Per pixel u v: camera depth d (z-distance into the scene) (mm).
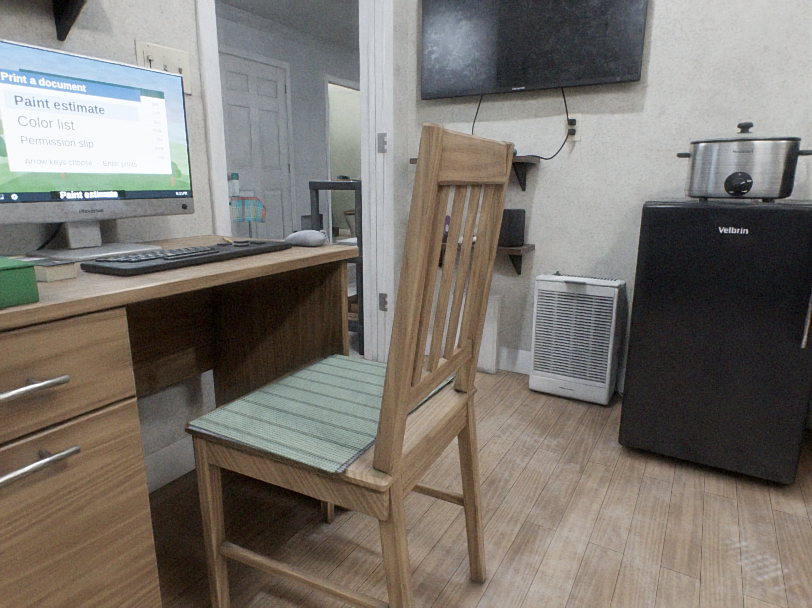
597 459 1712
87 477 771
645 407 1658
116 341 785
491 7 2170
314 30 5425
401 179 2559
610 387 2105
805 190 1813
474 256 961
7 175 991
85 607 792
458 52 2279
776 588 1170
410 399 815
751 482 1582
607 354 2053
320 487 844
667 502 1483
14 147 996
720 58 1864
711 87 1895
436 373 904
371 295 2568
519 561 1252
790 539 1330
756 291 1445
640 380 1650
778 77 1792
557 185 2241
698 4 1867
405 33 2438
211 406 1701
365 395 1068
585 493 1525
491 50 2204
